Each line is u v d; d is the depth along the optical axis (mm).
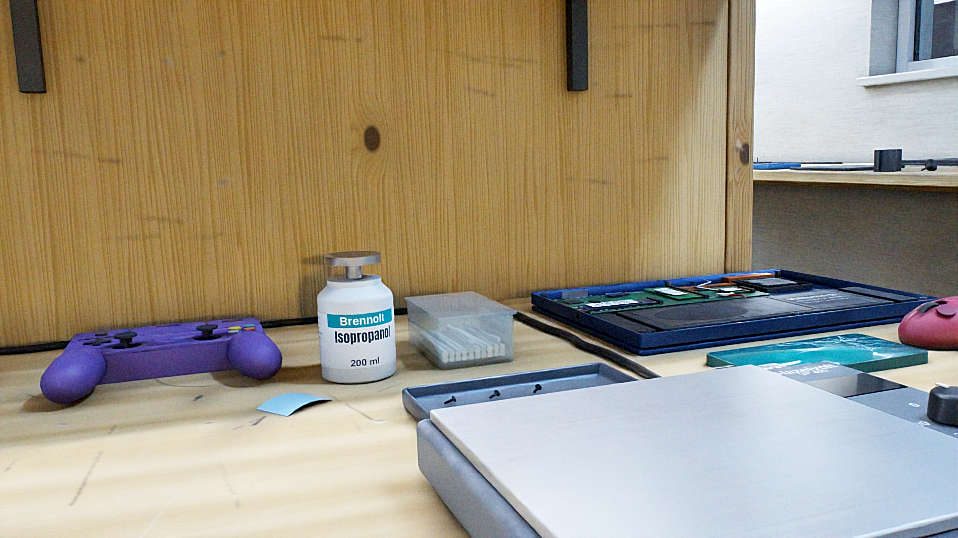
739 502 284
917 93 2770
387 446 461
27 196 750
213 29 787
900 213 2875
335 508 382
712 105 995
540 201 931
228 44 794
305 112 827
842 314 706
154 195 788
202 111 793
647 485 300
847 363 572
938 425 371
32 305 763
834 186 3084
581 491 297
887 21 2957
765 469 312
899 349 606
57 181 757
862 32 2970
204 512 382
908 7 2922
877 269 2991
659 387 422
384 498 391
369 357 586
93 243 775
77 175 762
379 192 865
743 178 1020
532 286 941
